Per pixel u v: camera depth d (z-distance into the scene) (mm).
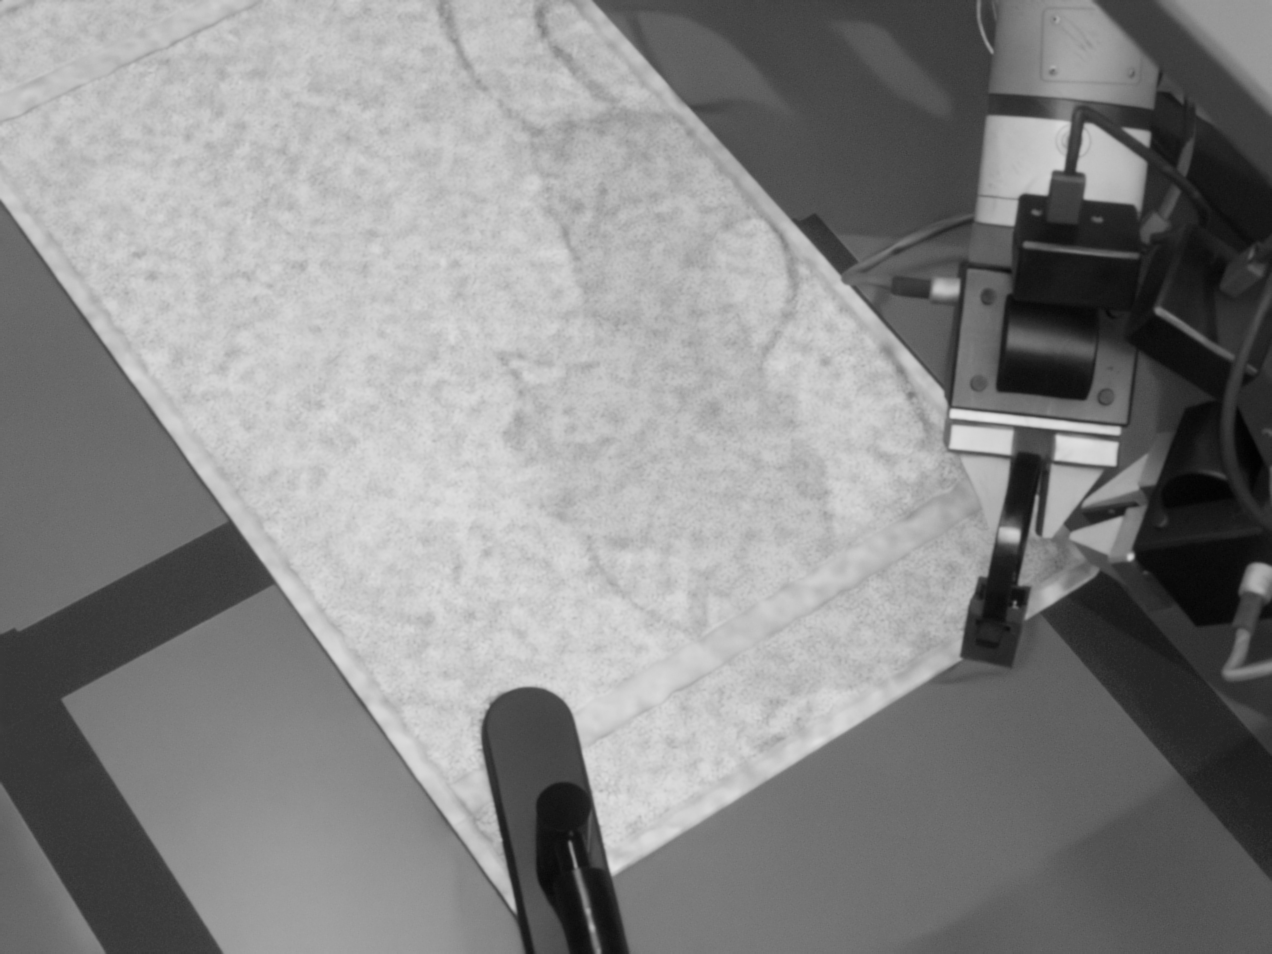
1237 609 968
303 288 1322
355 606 1227
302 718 1200
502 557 1243
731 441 1282
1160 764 1202
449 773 1183
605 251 1341
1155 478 1028
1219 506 981
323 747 1193
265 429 1277
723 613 1231
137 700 1202
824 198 1369
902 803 1187
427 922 1150
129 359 1296
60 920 1145
